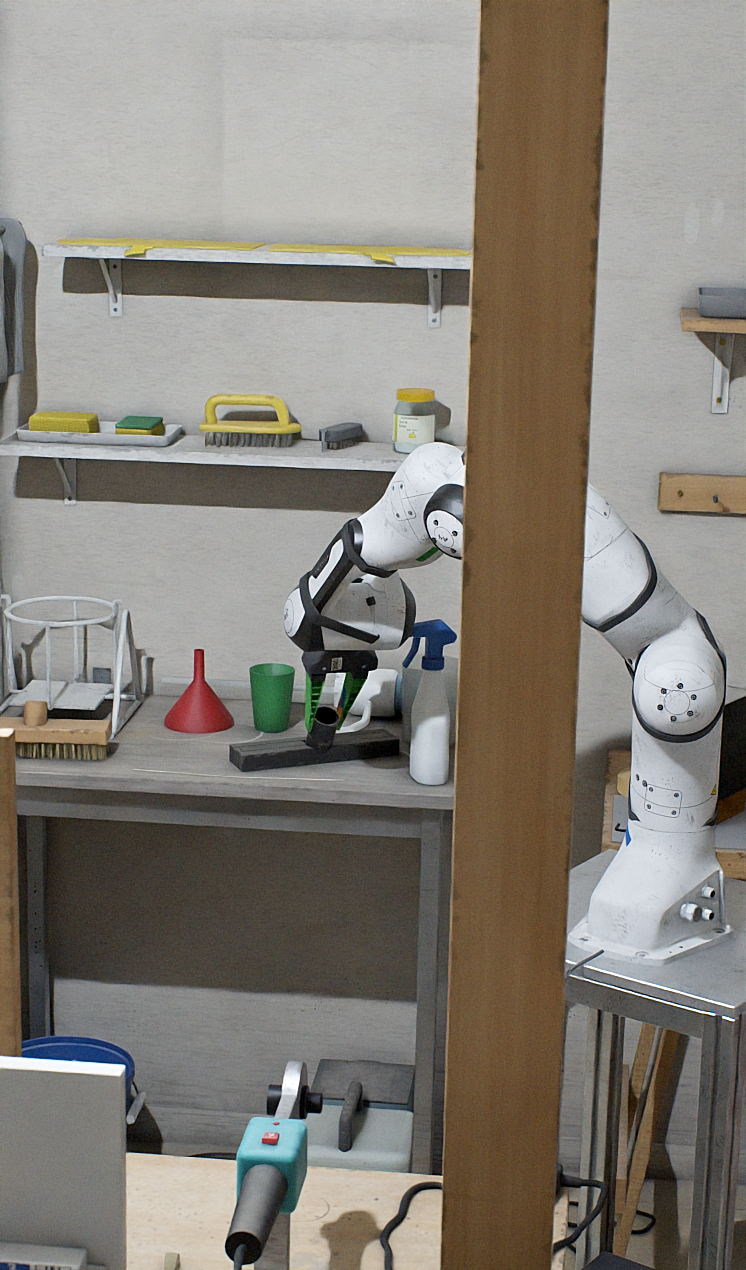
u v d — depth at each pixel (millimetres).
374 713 3681
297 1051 3954
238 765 3414
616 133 3492
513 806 1622
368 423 3654
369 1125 3670
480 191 1514
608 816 3389
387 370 3629
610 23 3451
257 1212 1879
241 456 3529
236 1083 3984
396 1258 2129
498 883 1638
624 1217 3449
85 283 3651
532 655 1592
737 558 3639
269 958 3915
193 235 3610
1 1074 1591
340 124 3538
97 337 3671
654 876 2791
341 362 3634
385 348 3620
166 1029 3973
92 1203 1609
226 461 3534
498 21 1484
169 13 3526
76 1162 1602
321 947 3898
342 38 3504
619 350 3577
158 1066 3993
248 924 3904
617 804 3438
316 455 3530
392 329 3611
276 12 3506
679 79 3460
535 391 1544
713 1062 2666
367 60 3508
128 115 3574
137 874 3904
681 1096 3890
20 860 3924
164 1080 3999
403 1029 3919
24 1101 1594
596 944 2786
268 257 3445
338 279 3601
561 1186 2252
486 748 1613
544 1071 1672
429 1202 2234
